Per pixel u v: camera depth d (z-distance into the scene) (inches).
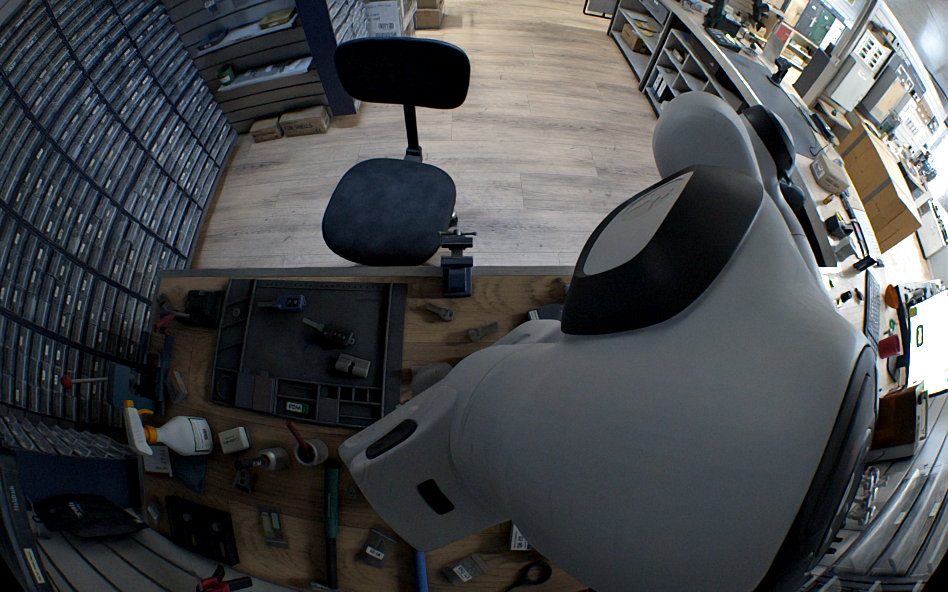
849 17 70.50
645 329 3.48
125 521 11.60
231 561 15.35
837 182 32.12
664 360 2.79
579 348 4.24
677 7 56.28
